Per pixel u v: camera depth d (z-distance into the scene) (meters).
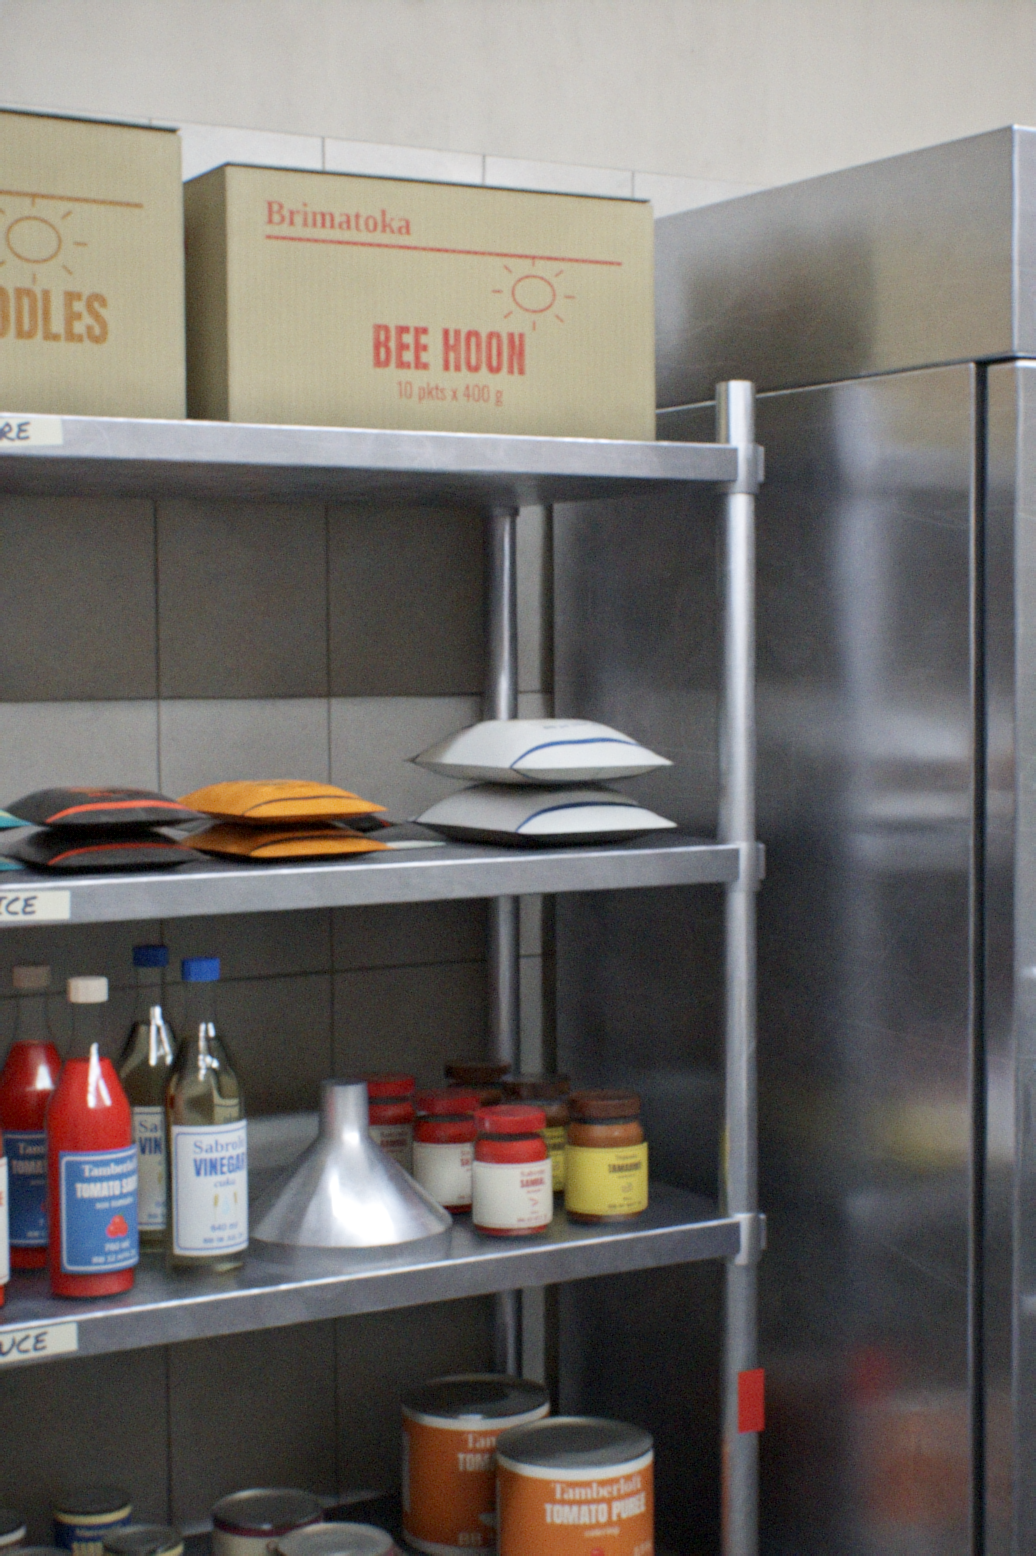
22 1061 2.280
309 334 2.302
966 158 2.286
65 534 2.629
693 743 2.672
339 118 2.778
